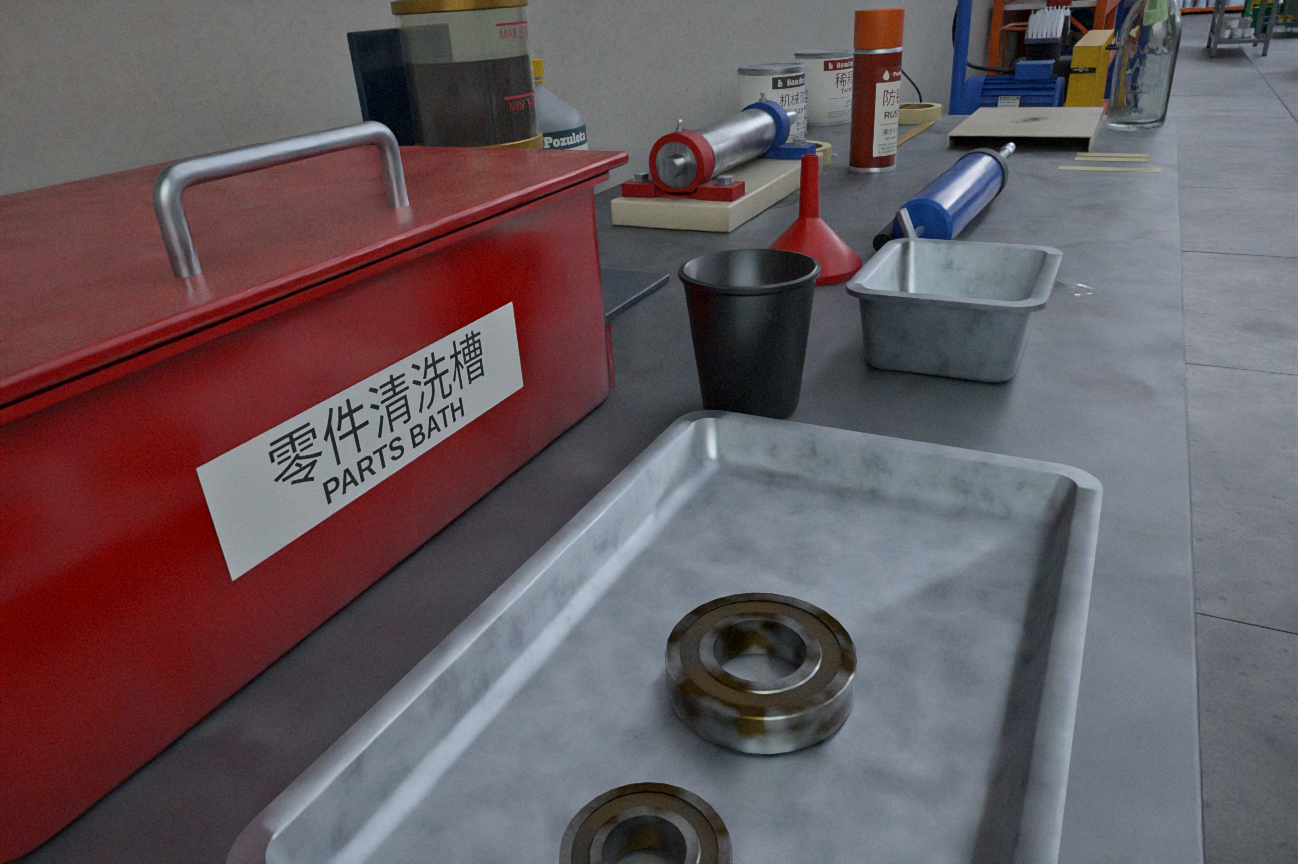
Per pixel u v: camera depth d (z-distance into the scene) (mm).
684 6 1413
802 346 545
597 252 557
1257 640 1585
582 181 514
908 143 1434
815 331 698
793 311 522
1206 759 1358
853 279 614
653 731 328
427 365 431
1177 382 576
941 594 390
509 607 358
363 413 398
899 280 693
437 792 309
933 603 385
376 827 294
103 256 379
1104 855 275
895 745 316
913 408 565
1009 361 576
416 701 314
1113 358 617
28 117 604
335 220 417
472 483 478
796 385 556
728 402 552
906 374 613
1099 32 3142
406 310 412
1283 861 1199
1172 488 462
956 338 581
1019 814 257
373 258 373
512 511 481
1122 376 589
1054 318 692
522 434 513
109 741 313
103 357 278
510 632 358
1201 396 2468
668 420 570
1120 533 429
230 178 542
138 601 315
